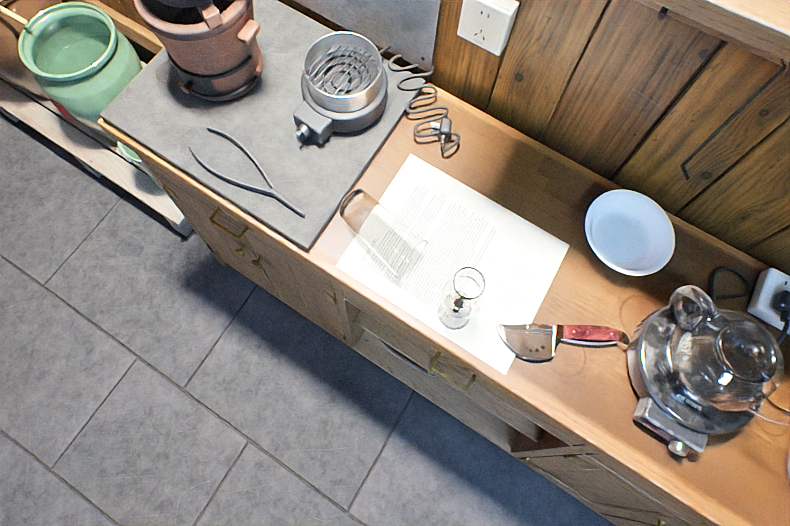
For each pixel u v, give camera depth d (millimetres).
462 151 1002
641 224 940
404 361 1534
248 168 956
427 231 939
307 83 926
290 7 1178
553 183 982
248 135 982
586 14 779
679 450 776
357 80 965
